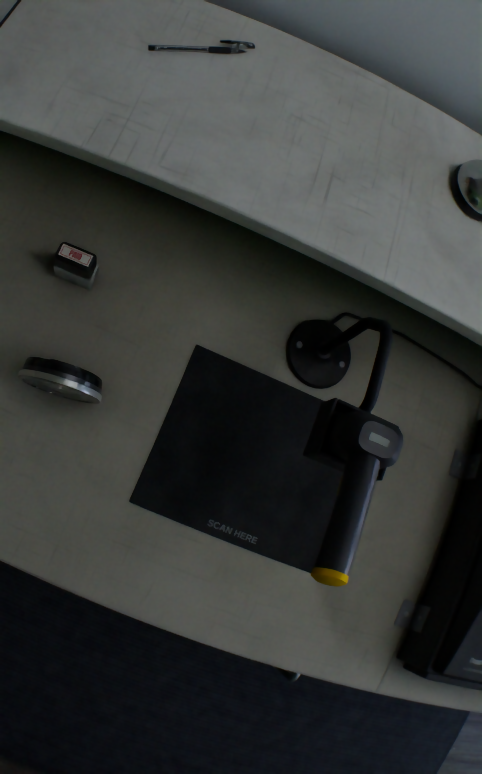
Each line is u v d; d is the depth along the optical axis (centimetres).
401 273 63.7
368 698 147.1
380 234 64.8
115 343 82.8
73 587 74.5
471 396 81.3
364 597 73.9
